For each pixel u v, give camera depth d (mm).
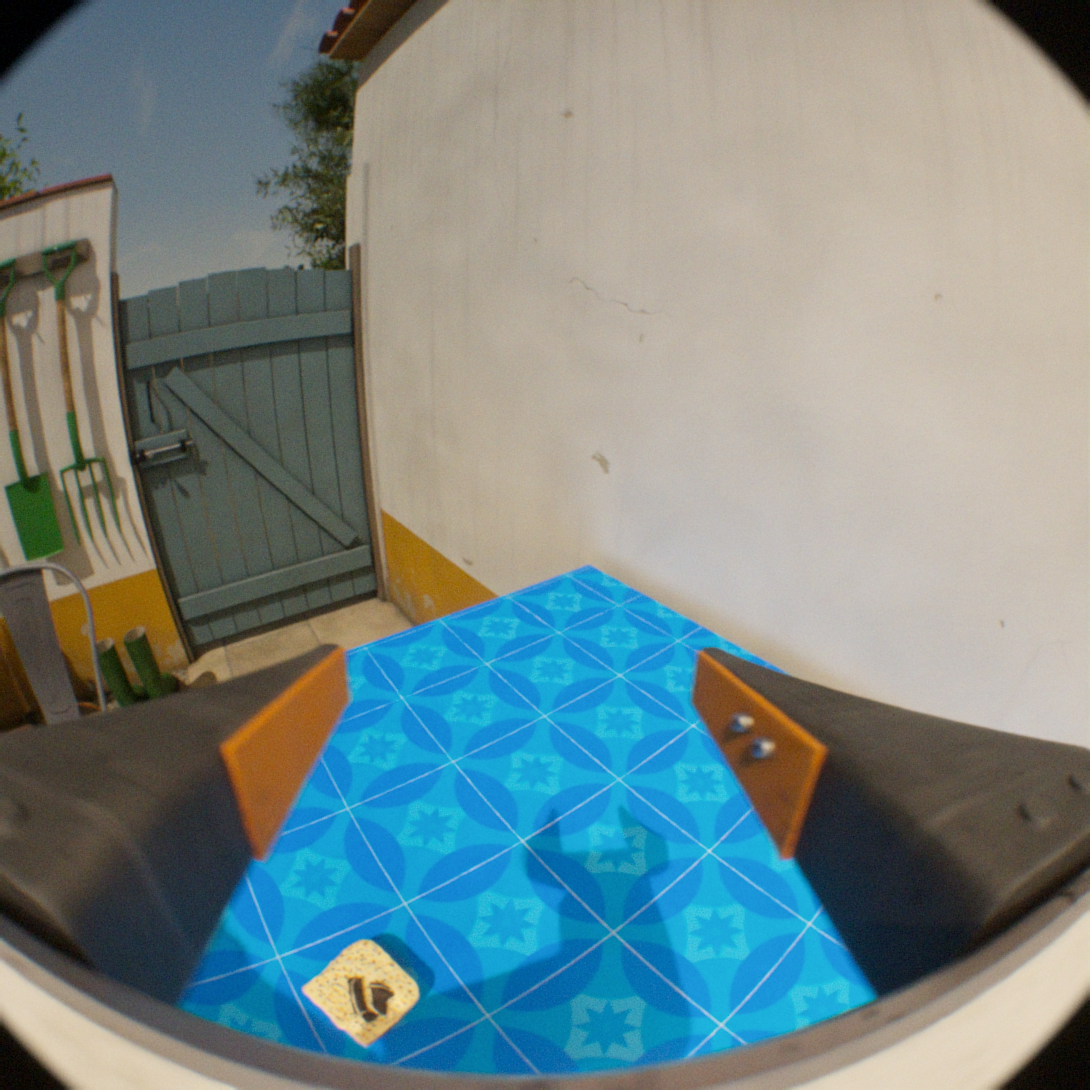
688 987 315
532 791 538
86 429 1237
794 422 652
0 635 1154
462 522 1531
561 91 752
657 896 408
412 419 1641
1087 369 293
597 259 847
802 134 470
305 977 307
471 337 1243
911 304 459
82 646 1419
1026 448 389
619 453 951
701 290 704
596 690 701
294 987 295
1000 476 426
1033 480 389
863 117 391
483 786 543
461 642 802
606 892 417
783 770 60
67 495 1229
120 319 1211
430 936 367
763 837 460
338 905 385
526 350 1085
